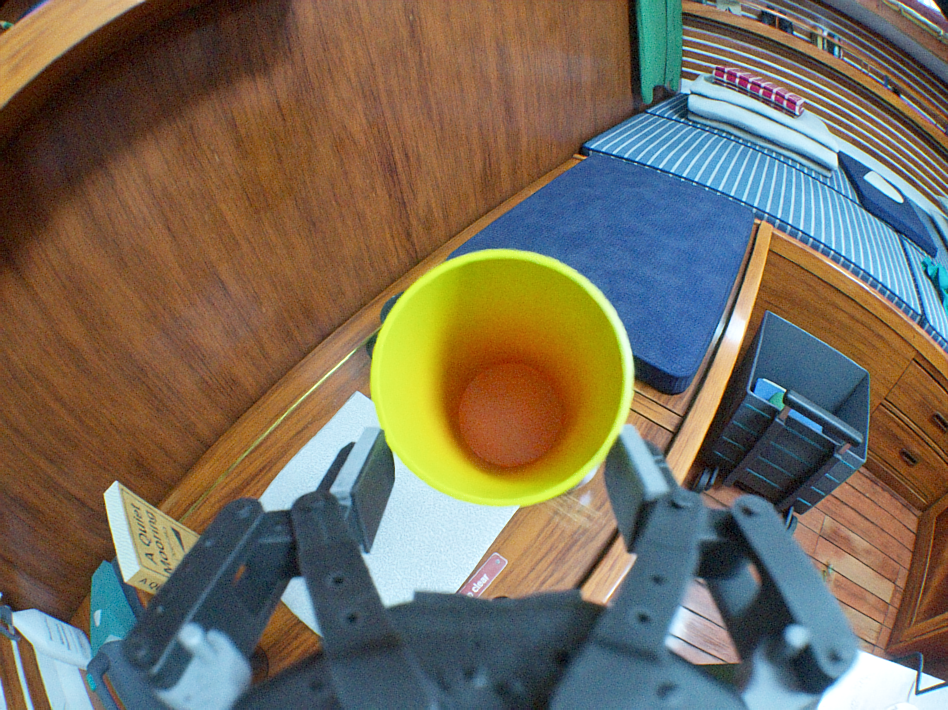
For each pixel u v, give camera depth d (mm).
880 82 633
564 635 56
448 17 514
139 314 399
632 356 535
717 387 505
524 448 240
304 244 572
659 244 659
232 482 531
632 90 1132
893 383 639
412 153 640
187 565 64
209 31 271
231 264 488
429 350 172
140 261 372
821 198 784
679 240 664
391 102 549
